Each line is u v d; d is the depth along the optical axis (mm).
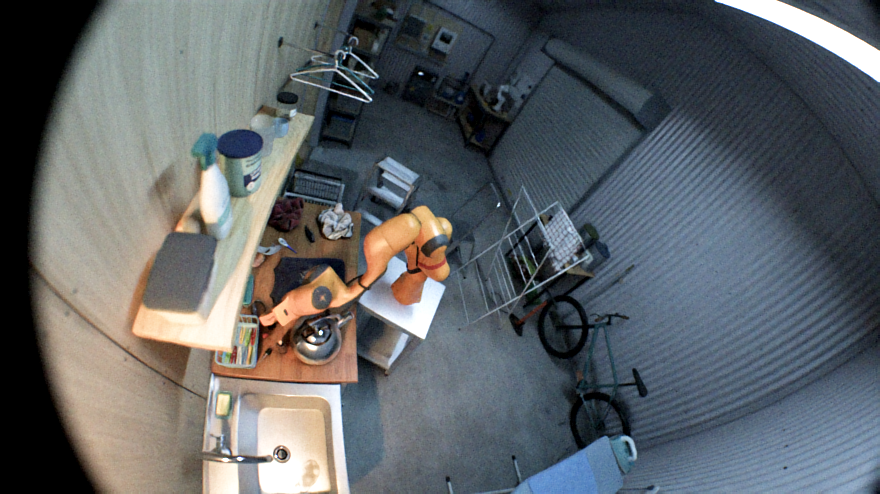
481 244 3432
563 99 3651
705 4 1573
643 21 2507
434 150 4343
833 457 343
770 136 1424
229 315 405
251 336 777
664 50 2289
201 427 476
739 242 1666
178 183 385
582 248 2885
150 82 201
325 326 869
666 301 2153
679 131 2190
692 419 1687
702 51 1899
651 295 2300
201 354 557
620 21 2836
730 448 1020
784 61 1068
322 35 1952
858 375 577
